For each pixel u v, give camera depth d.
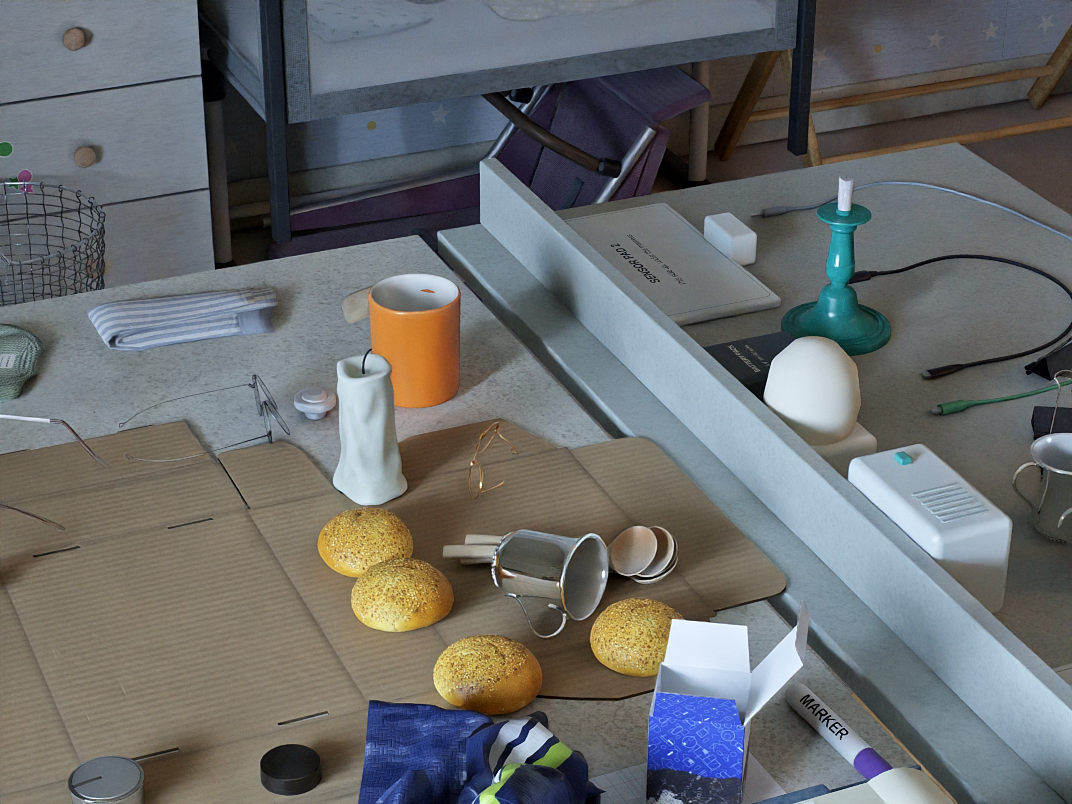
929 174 2.482
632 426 1.987
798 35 3.796
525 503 1.868
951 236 2.339
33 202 3.539
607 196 3.821
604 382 2.058
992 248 2.314
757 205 2.406
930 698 1.638
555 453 1.940
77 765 1.561
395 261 2.281
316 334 2.139
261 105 3.525
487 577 1.770
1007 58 4.694
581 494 1.880
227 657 1.674
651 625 1.652
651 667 1.642
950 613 1.628
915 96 4.626
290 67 3.453
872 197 2.426
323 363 2.088
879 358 2.101
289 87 3.467
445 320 1.979
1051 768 1.541
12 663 1.666
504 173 2.298
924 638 1.669
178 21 3.504
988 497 1.884
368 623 1.698
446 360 1.999
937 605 1.643
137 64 3.508
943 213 2.390
